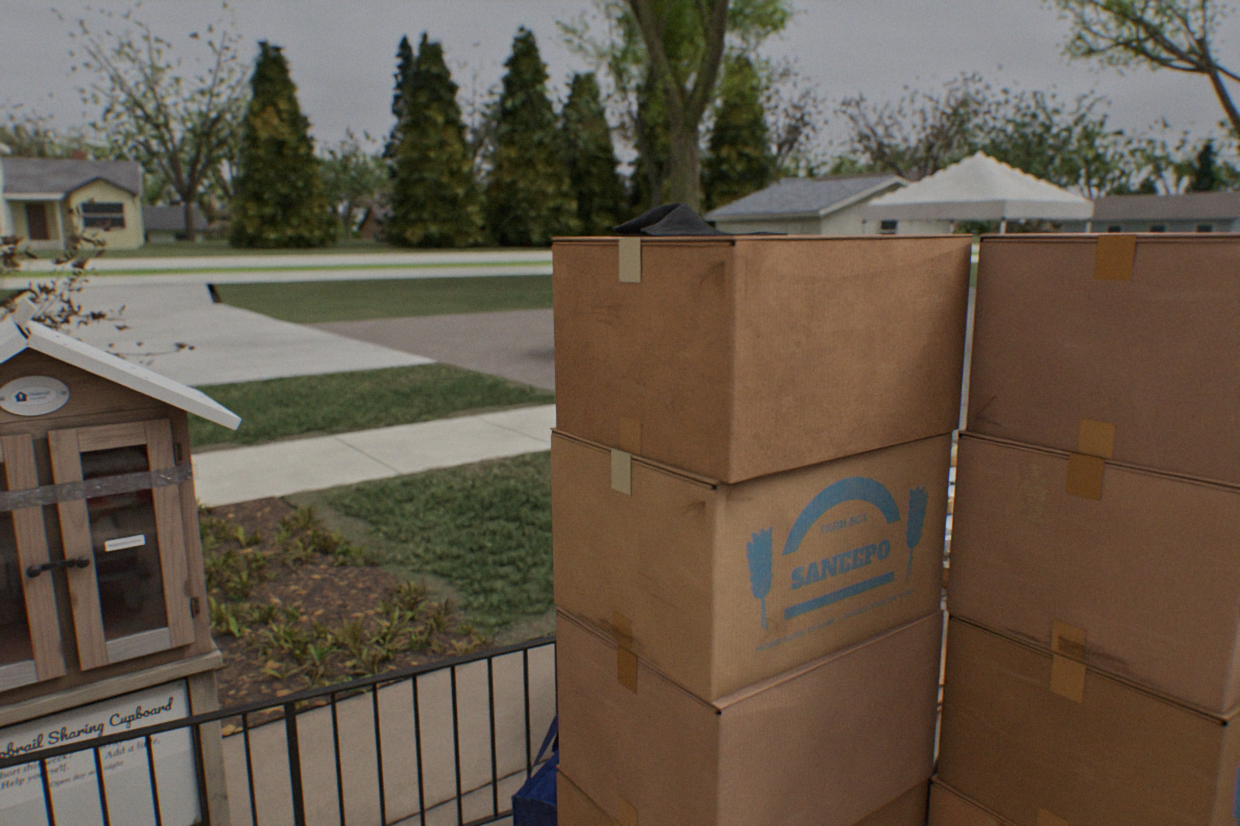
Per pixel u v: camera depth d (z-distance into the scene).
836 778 1.337
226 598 4.484
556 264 1.355
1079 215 13.199
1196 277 1.093
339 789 2.427
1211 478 1.107
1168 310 1.123
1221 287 1.072
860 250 1.185
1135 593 1.197
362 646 3.822
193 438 8.062
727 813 1.198
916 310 1.277
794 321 1.124
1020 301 1.284
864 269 1.192
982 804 1.432
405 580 4.735
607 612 1.354
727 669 1.177
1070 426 1.246
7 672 2.218
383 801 2.493
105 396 2.269
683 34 30.731
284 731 3.311
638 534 1.259
